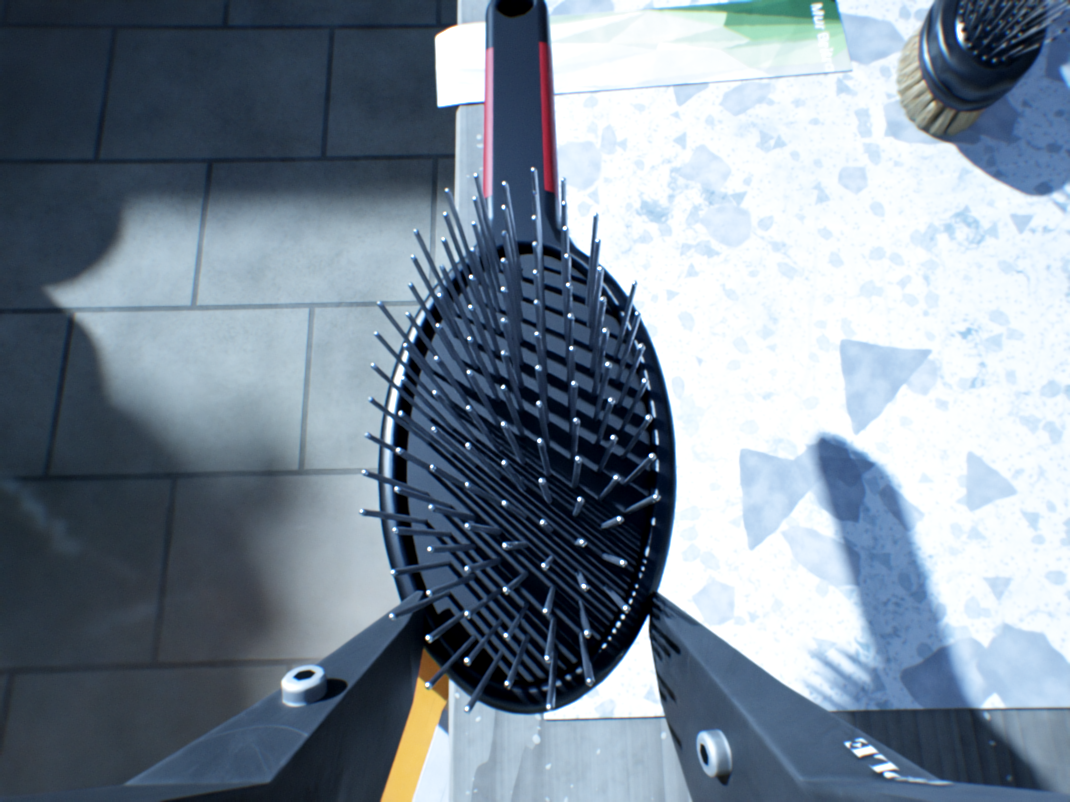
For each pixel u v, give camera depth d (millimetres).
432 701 872
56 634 1028
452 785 264
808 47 347
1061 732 271
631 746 268
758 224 323
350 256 1185
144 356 1136
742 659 91
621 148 332
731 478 293
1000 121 338
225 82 1269
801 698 80
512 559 123
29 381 1123
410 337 144
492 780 264
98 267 1174
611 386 136
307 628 1034
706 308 312
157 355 1137
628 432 132
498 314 146
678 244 320
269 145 1237
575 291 147
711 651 94
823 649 276
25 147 1229
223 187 1215
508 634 93
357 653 92
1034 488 293
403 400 139
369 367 1136
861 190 328
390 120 1253
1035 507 291
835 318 312
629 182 327
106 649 1023
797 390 303
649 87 341
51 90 1259
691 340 308
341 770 80
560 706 113
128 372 1129
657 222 322
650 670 274
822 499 291
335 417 1114
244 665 1020
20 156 1225
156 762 986
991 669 275
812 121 337
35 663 1017
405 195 1215
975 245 321
